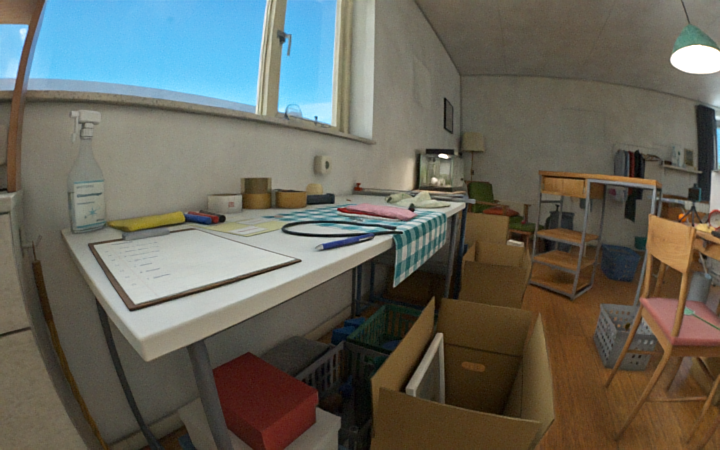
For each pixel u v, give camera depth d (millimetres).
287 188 1227
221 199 778
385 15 1867
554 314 1689
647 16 1350
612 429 630
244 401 483
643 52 1967
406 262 623
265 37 1236
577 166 3704
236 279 300
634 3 1297
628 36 1835
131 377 645
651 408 623
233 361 609
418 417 467
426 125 2870
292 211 870
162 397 733
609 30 1910
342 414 955
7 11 179
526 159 4122
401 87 2217
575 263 1998
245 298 261
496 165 4382
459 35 3029
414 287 2042
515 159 4213
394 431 498
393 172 2207
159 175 731
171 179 768
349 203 1137
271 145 1117
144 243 405
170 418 735
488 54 3438
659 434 472
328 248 455
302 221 657
